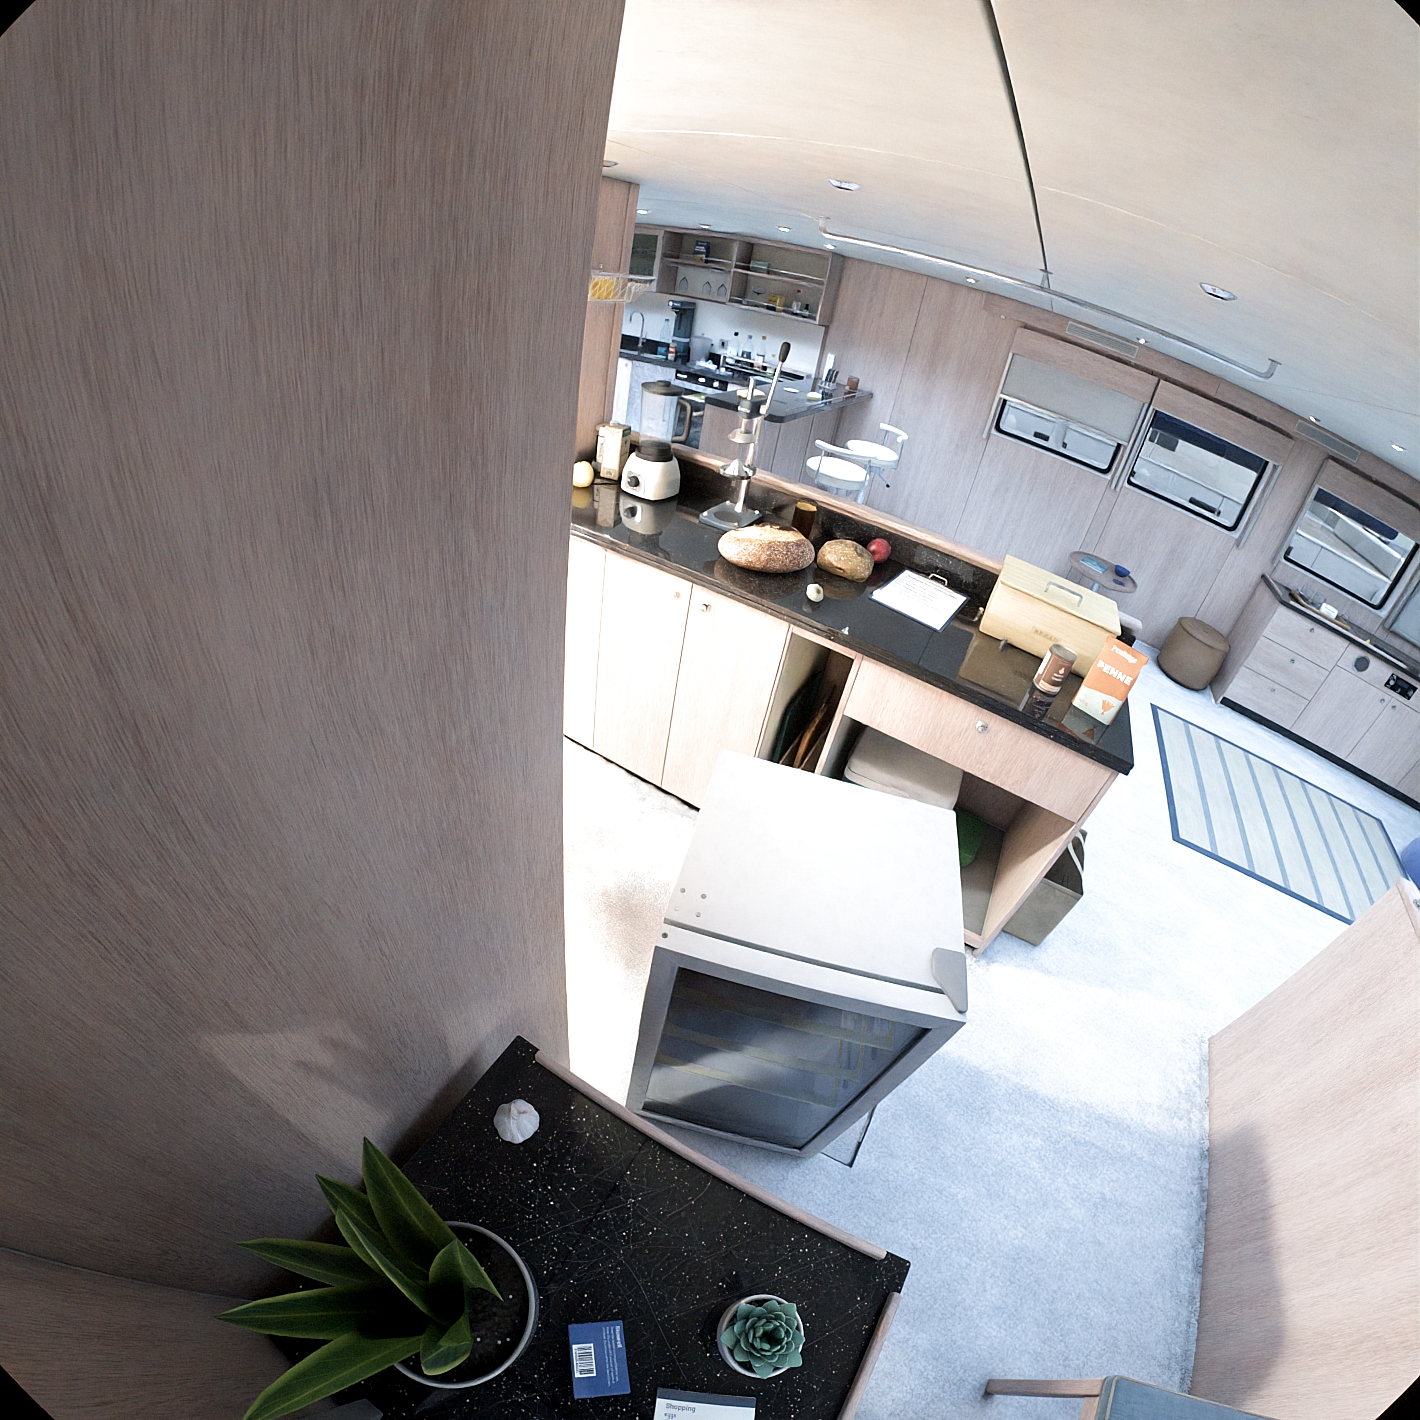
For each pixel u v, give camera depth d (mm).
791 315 4085
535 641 519
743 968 866
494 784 549
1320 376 1274
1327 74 201
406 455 323
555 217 326
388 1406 372
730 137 936
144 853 256
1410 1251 615
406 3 178
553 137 290
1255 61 229
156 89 126
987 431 4008
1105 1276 1119
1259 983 1895
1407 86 167
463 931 597
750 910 947
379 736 396
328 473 283
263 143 171
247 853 322
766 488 2106
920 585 1884
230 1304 390
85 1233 245
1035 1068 1603
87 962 234
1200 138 375
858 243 1895
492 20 215
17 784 185
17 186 107
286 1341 391
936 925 971
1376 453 2515
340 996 449
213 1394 241
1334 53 180
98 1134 252
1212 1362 863
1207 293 961
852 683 1651
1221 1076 1519
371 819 417
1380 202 304
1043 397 3731
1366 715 3060
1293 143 300
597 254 1845
